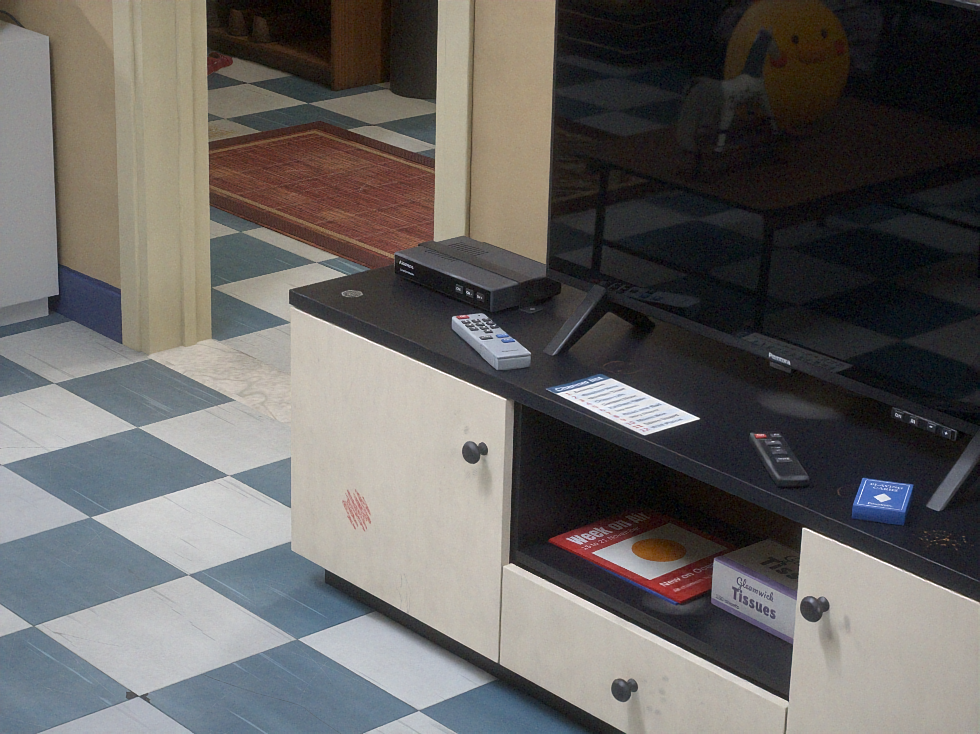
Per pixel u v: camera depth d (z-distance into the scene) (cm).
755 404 335.1
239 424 460.8
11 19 508.6
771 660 320.4
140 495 427.7
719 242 335.2
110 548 406.5
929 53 300.2
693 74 332.0
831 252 319.8
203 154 489.8
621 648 334.8
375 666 368.8
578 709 353.0
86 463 440.8
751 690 316.8
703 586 339.5
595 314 354.9
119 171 486.7
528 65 388.1
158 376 483.9
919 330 311.2
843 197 316.1
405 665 369.4
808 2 313.4
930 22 299.0
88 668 365.7
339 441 375.5
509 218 399.9
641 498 367.2
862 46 308.1
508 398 342.8
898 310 313.2
